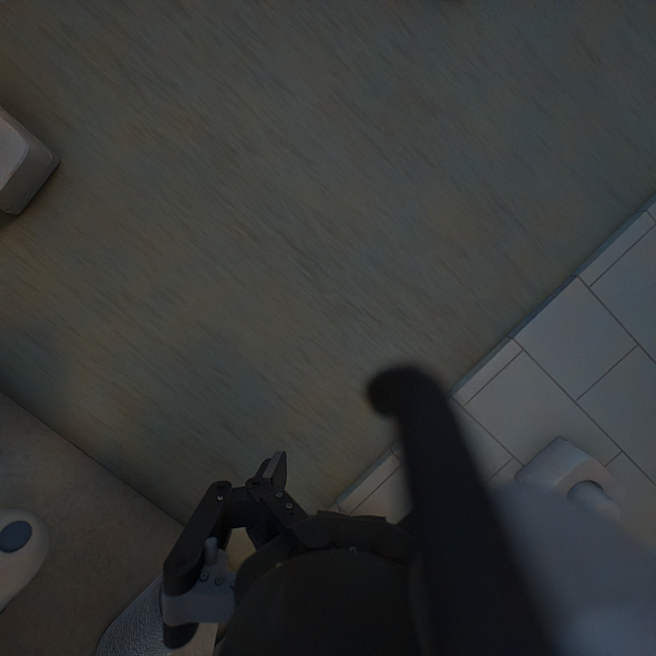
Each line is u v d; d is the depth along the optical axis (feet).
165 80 0.962
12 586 0.395
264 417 1.156
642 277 1.077
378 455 1.196
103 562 0.925
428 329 1.119
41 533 0.447
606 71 0.995
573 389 1.139
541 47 0.978
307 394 1.146
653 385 1.146
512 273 1.094
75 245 1.034
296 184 1.024
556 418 1.156
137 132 0.984
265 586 0.242
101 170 0.999
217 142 0.995
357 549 0.355
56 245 1.033
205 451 1.171
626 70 0.997
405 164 1.024
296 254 1.061
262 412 1.152
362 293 1.090
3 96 0.956
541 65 0.987
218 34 0.946
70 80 0.954
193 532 0.387
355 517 0.419
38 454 1.029
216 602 0.321
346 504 1.189
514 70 0.987
